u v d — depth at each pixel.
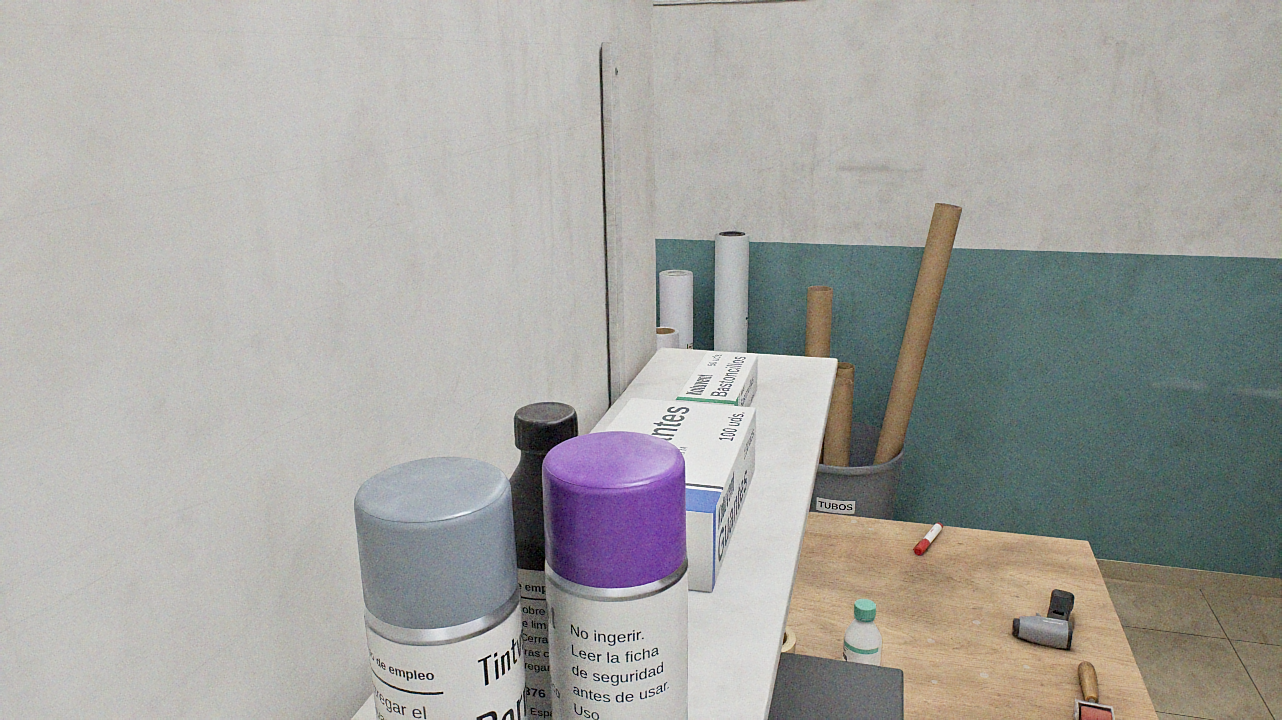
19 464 0.341
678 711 0.429
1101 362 3.201
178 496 0.421
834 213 3.289
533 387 0.847
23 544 0.345
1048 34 2.945
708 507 0.654
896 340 3.366
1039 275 3.169
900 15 3.042
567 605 0.403
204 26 0.417
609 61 0.962
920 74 3.079
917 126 3.130
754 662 0.588
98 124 0.365
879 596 1.741
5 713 0.342
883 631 1.633
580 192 0.939
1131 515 3.331
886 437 3.199
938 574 1.812
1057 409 3.288
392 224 0.587
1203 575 3.321
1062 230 3.107
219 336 0.440
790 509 0.789
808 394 1.062
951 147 3.121
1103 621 1.651
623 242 1.105
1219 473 3.208
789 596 0.666
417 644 0.367
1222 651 2.987
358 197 0.547
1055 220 3.104
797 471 0.862
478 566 0.366
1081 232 3.094
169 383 0.411
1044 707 1.435
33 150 0.338
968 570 1.824
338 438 0.543
